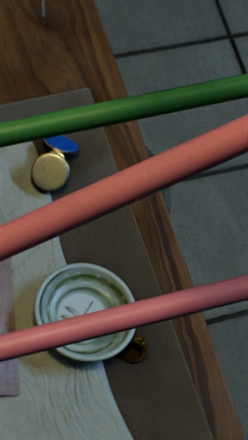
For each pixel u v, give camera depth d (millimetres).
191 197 2161
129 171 328
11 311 1194
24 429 1156
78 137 1286
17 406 1163
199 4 2322
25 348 419
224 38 2309
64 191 1259
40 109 1291
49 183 1241
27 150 1268
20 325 1194
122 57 2245
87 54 1338
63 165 1240
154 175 325
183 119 2219
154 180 326
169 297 434
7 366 1172
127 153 1301
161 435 1180
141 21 2282
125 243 1250
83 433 1165
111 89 1327
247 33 2324
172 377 1204
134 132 1312
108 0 2286
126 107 460
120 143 1304
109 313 428
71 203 331
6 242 334
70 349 1177
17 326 1193
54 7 1353
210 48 2288
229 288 439
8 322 1189
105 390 1185
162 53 2264
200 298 436
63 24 1347
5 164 1256
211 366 1226
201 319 1244
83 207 329
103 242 1246
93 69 1332
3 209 1238
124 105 460
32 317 1200
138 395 1191
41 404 1167
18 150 1266
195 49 2281
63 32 1343
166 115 2215
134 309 430
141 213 1277
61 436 1159
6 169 1254
